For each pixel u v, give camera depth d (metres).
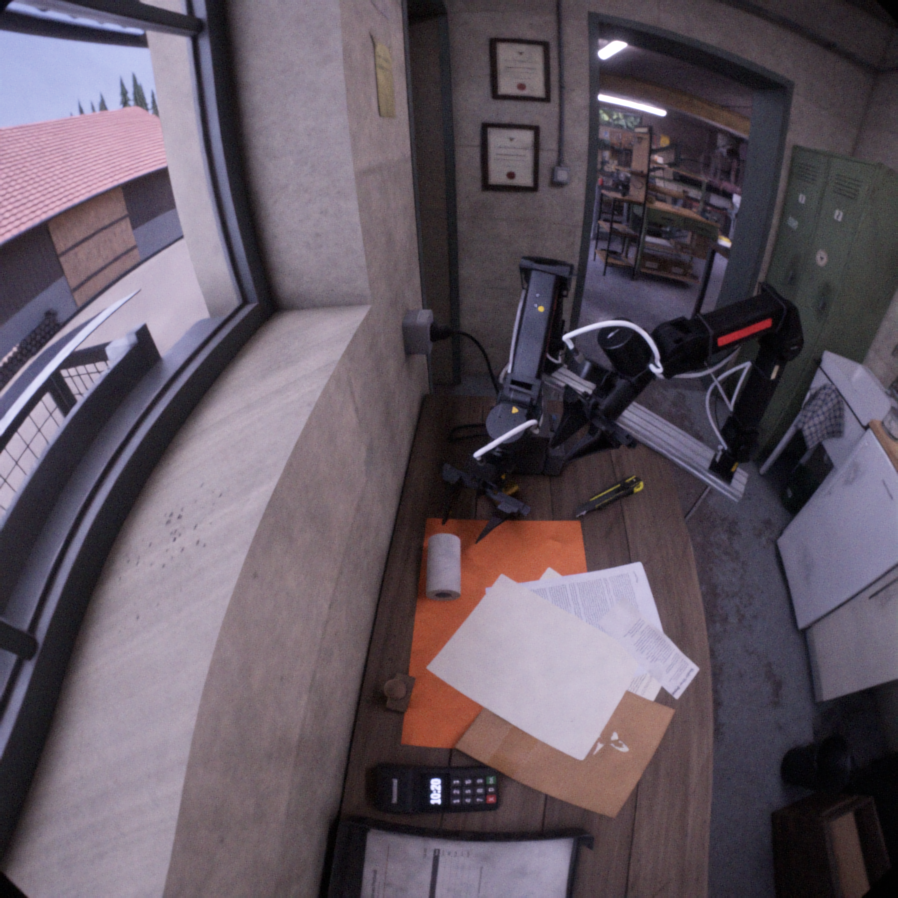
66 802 0.070
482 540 0.678
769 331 0.421
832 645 0.719
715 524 1.454
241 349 0.448
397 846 0.292
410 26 0.803
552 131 1.207
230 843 0.125
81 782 0.086
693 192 5.698
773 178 0.996
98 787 0.089
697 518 1.491
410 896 0.223
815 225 0.879
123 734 0.127
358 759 0.407
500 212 1.551
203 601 0.215
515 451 0.602
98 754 0.107
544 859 0.262
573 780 0.362
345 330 0.456
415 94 1.075
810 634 0.917
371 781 0.381
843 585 0.745
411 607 0.593
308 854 0.222
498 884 0.236
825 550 0.907
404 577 0.633
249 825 0.156
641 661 0.487
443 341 2.021
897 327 0.718
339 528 0.436
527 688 0.478
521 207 1.517
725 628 1.101
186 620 0.202
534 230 1.594
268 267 0.467
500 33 0.852
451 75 1.008
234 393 0.380
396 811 0.314
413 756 0.414
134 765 0.112
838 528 0.848
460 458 0.819
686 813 0.267
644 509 0.698
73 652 0.159
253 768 0.195
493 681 0.495
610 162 5.770
